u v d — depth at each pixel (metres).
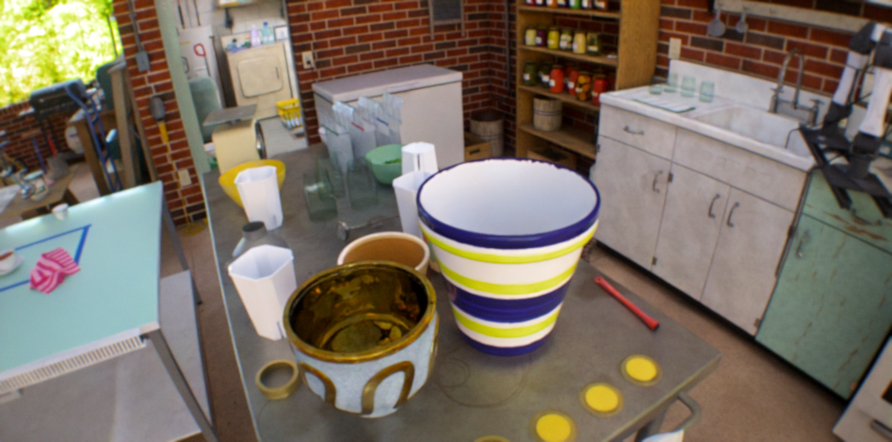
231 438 1.634
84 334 1.098
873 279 1.264
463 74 3.864
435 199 0.759
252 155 1.466
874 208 1.214
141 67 2.615
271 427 0.645
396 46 3.473
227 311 0.894
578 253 0.660
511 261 0.593
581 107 3.109
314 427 0.645
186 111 3.408
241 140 1.436
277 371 0.746
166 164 2.992
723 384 1.699
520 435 0.617
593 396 0.662
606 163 2.311
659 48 2.429
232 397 1.816
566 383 0.692
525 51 3.089
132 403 1.496
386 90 2.893
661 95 2.201
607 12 2.370
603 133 2.267
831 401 1.527
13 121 4.645
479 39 3.793
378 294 0.728
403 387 0.581
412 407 0.672
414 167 1.212
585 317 0.822
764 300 1.693
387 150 1.458
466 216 0.822
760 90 1.948
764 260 1.654
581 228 0.601
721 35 2.065
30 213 1.898
